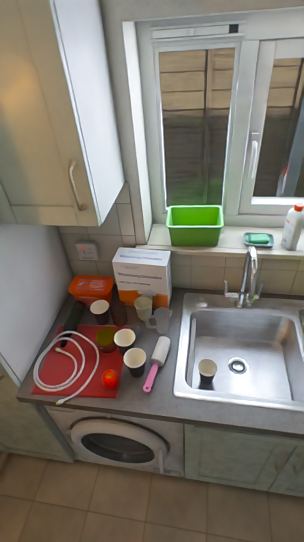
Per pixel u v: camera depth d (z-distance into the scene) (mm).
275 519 1473
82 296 1320
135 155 1058
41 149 765
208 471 1396
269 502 1525
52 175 808
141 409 1008
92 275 1474
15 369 1069
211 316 1337
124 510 1538
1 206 895
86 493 1603
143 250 1253
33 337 1172
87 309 1369
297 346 1179
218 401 1008
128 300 1348
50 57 624
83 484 1635
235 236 1313
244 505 1522
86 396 1053
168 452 1395
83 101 731
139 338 1228
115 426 1213
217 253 1244
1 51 636
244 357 1324
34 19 586
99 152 854
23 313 1099
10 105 706
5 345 1007
